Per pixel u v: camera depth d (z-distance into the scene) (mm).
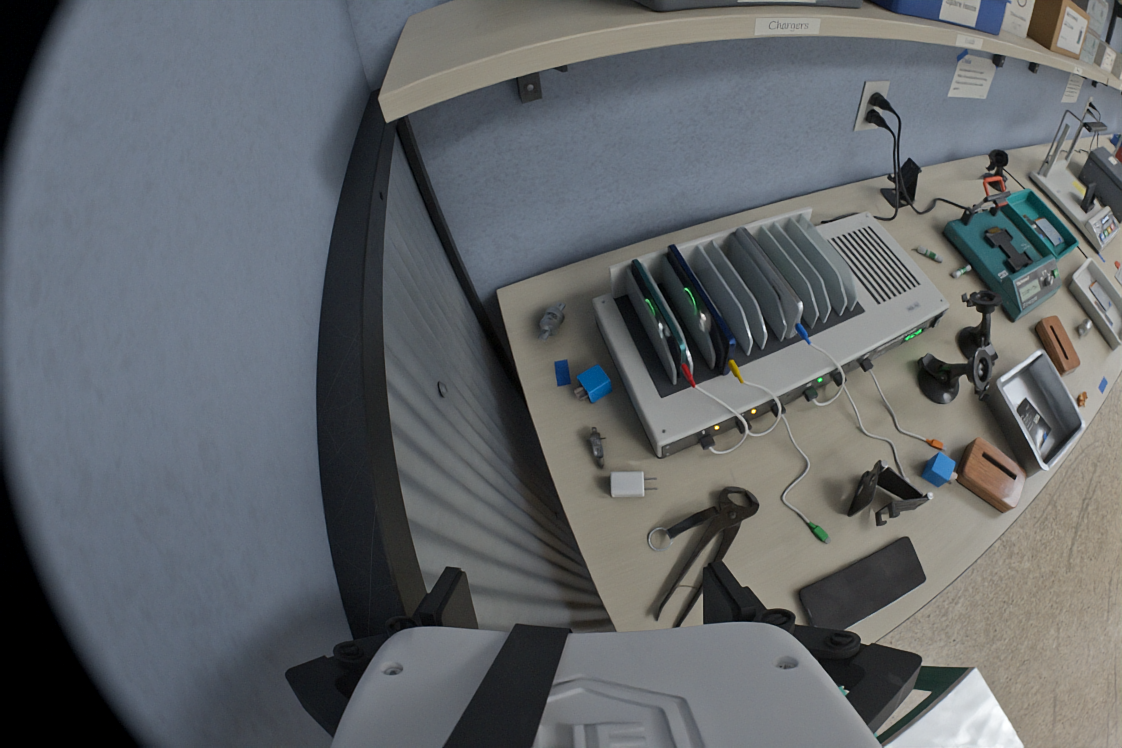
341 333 204
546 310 661
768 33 282
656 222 786
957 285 725
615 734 51
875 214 831
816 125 753
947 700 303
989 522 469
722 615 126
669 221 797
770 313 613
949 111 858
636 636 86
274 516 108
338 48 290
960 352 640
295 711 51
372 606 124
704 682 67
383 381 215
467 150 534
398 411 255
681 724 53
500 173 585
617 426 580
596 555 479
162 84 58
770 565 469
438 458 306
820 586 441
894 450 547
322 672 60
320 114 250
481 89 479
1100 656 677
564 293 709
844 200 852
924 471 522
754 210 825
